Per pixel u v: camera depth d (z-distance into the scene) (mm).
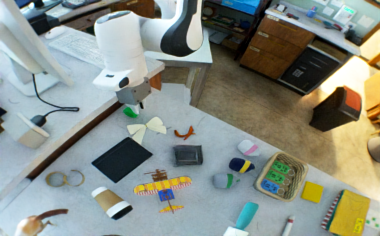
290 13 1295
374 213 503
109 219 428
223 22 1782
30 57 333
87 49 652
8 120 380
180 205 479
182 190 504
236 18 1879
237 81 1951
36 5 863
